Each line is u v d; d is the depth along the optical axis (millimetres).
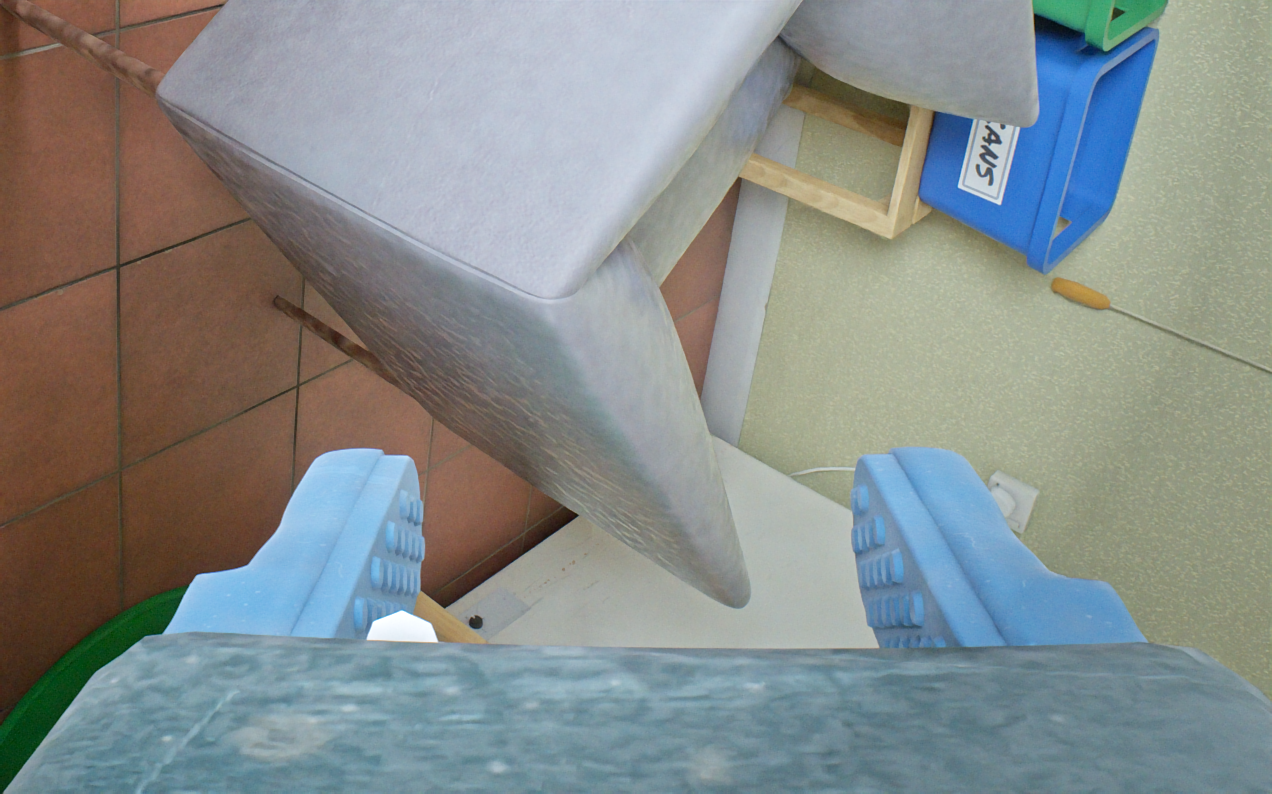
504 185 919
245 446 1827
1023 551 107
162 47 1526
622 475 1087
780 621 2252
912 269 2436
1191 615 2140
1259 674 2064
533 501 2446
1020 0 1356
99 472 1645
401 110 995
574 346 904
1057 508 2296
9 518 1562
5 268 1457
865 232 2496
